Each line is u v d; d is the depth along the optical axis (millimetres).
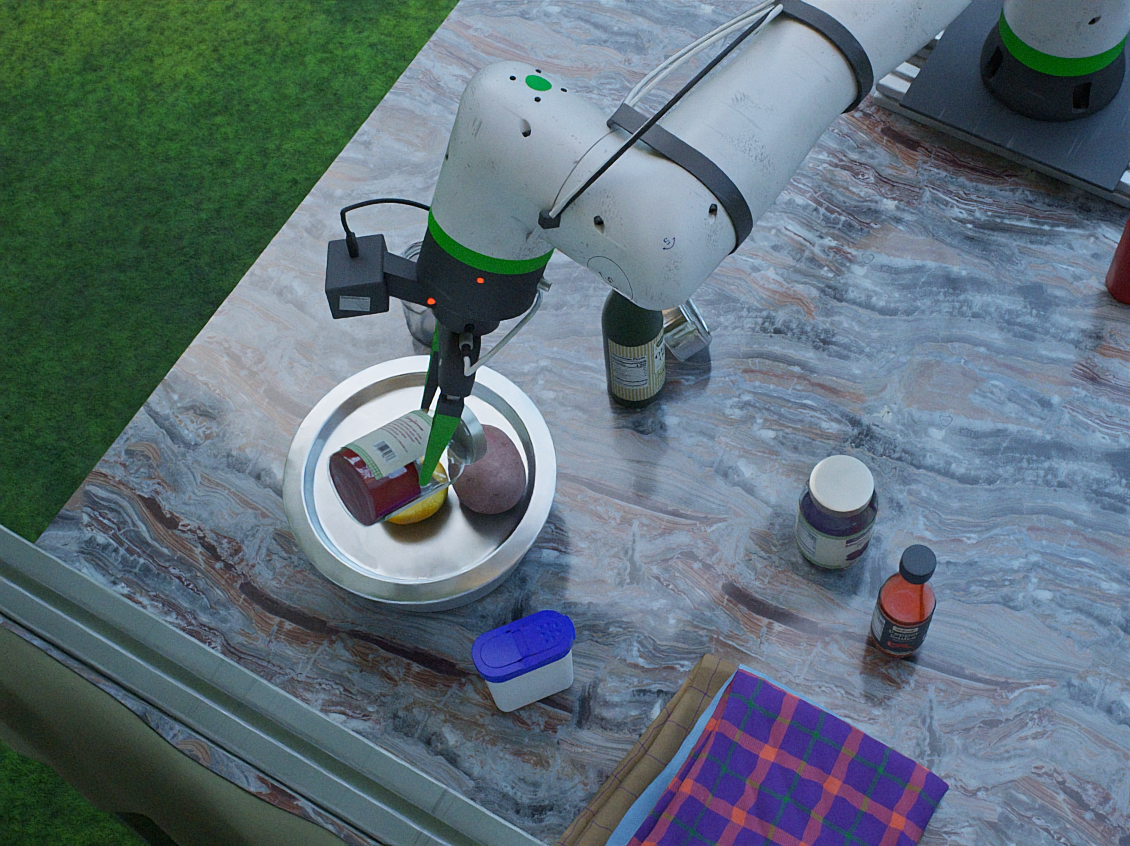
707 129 1242
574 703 1662
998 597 1682
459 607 1716
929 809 1563
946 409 1780
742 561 1718
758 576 1709
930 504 1732
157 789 1294
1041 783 1595
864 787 1578
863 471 1611
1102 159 1853
